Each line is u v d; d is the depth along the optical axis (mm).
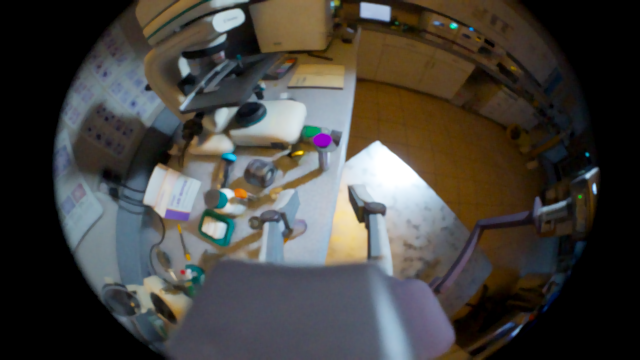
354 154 1360
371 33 1046
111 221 127
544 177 1186
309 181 317
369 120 1527
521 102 920
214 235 236
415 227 371
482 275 262
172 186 228
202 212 282
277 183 315
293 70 498
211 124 307
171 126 372
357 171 443
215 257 218
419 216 384
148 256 201
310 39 486
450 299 245
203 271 216
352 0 891
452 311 214
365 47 1244
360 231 373
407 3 743
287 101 345
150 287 104
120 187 187
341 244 360
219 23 86
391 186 423
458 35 700
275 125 312
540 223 74
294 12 340
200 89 188
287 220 85
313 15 358
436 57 1090
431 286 203
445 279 195
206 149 312
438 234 357
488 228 210
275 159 338
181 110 173
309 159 337
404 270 319
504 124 1503
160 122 317
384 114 1570
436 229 364
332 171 326
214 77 201
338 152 344
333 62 525
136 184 249
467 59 902
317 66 497
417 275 308
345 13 1111
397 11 921
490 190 1181
